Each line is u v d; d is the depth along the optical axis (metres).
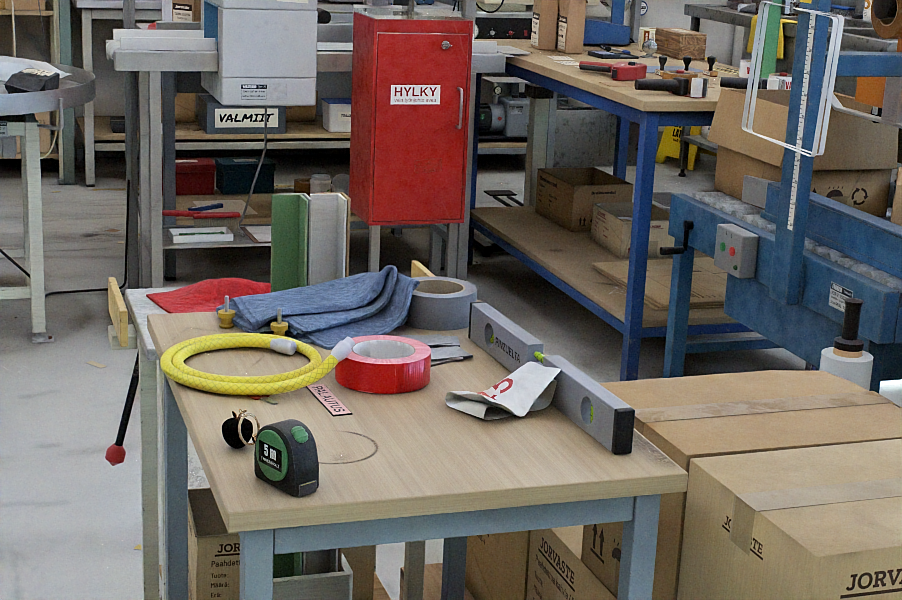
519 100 7.486
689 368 4.554
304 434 1.482
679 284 4.085
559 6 5.241
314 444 1.489
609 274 4.692
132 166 4.976
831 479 1.823
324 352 1.945
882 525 1.694
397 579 3.082
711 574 1.827
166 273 5.269
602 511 1.600
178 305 2.390
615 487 1.568
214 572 2.403
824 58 3.302
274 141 7.758
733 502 1.771
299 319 2.001
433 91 4.597
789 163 3.402
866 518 1.711
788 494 1.768
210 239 4.864
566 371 1.746
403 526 1.530
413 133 4.614
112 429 3.843
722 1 8.329
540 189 5.567
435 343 1.985
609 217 5.049
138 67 4.564
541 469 1.583
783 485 1.798
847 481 1.819
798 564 1.647
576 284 4.628
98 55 7.373
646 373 4.487
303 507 1.464
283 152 7.789
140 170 4.950
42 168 7.166
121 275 5.320
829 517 1.710
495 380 1.864
